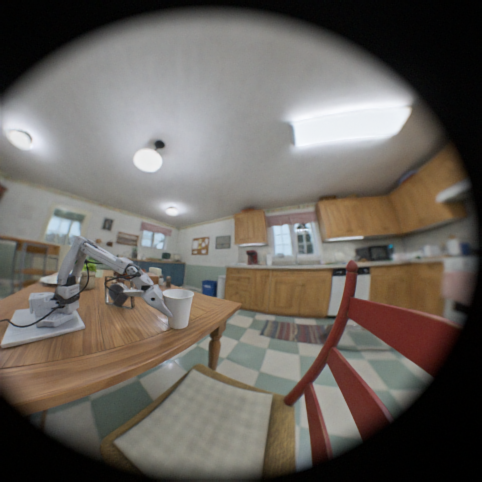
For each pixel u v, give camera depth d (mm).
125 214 2447
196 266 3177
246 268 1728
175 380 328
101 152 686
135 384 225
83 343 80
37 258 719
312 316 983
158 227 3264
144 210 2540
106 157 786
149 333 186
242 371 421
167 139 753
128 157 896
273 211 2159
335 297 832
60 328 73
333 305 817
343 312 112
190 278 3229
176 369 427
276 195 1692
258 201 1994
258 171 1205
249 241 2070
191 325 256
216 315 332
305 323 915
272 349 618
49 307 80
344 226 1049
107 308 241
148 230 2959
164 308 212
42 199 730
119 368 68
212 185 1629
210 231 3120
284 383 247
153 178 1396
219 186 1647
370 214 740
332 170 772
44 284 178
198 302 456
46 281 188
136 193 1752
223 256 2715
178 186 1655
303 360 388
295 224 1758
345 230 1036
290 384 226
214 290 2400
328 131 340
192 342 191
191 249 3436
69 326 92
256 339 814
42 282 180
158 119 503
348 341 306
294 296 1193
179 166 1196
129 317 233
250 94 282
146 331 191
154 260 2769
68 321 102
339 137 337
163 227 3420
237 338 866
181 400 95
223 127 632
